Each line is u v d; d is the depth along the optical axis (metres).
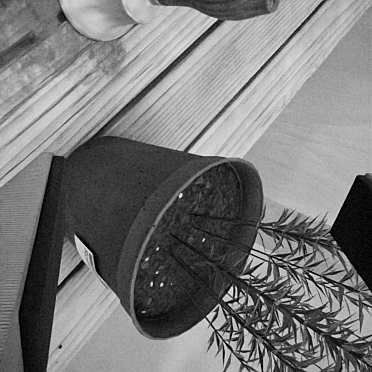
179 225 0.297
